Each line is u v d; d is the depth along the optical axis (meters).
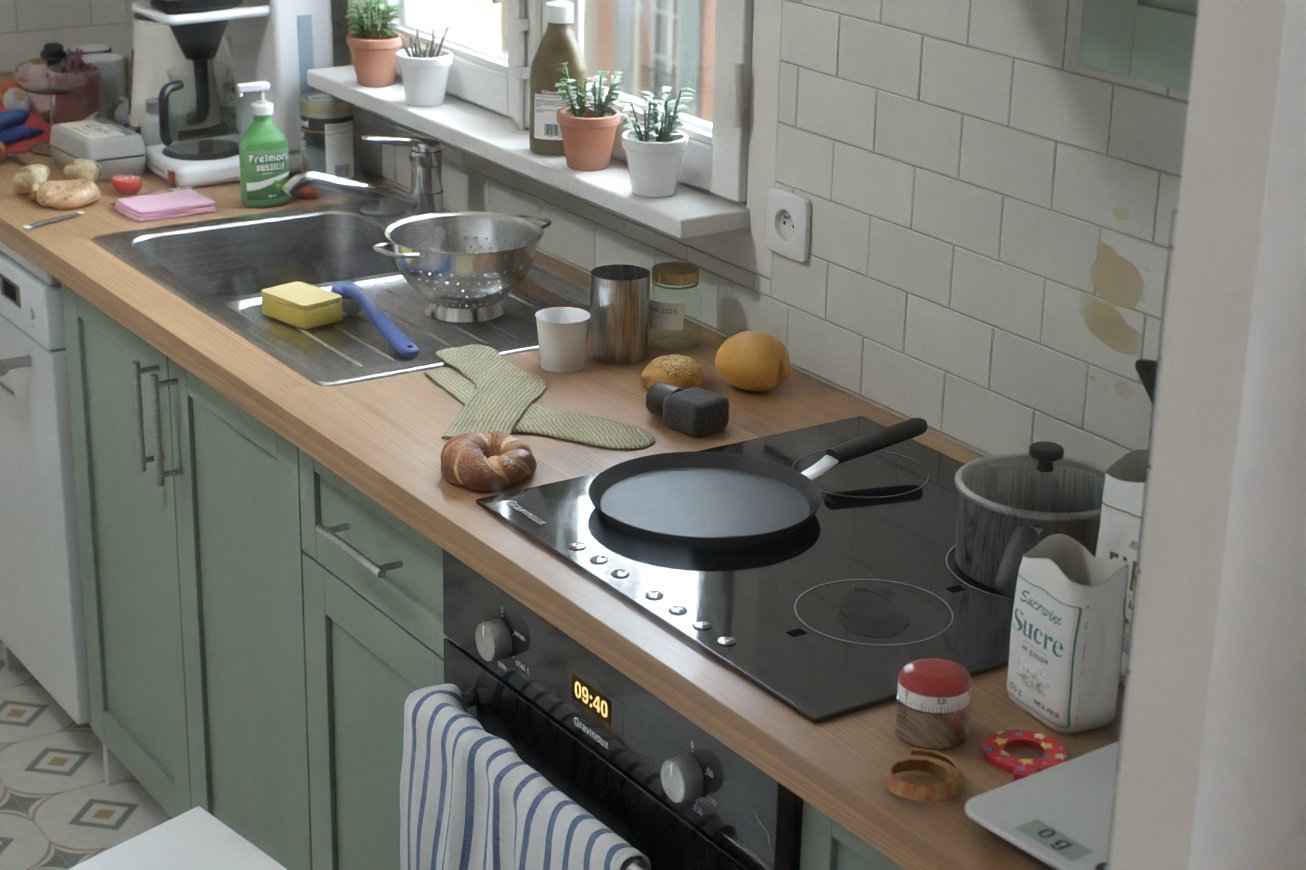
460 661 2.450
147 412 3.207
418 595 2.583
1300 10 1.372
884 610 2.197
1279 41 1.374
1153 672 1.558
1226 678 1.523
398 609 2.614
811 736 1.966
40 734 3.841
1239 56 1.402
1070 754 1.945
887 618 2.178
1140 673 1.569
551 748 2.312
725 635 2.137
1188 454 1.496
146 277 3.203
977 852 1.791
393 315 3.075
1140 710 1.575
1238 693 1.536
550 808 2.202
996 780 1.900
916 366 2.694
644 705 2.144
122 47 4.605
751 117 2.892
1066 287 2.460
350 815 2.853
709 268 3.018
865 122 2.695
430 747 2.389
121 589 3.430
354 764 2.815
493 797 2.279
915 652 2.112
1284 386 1.467
